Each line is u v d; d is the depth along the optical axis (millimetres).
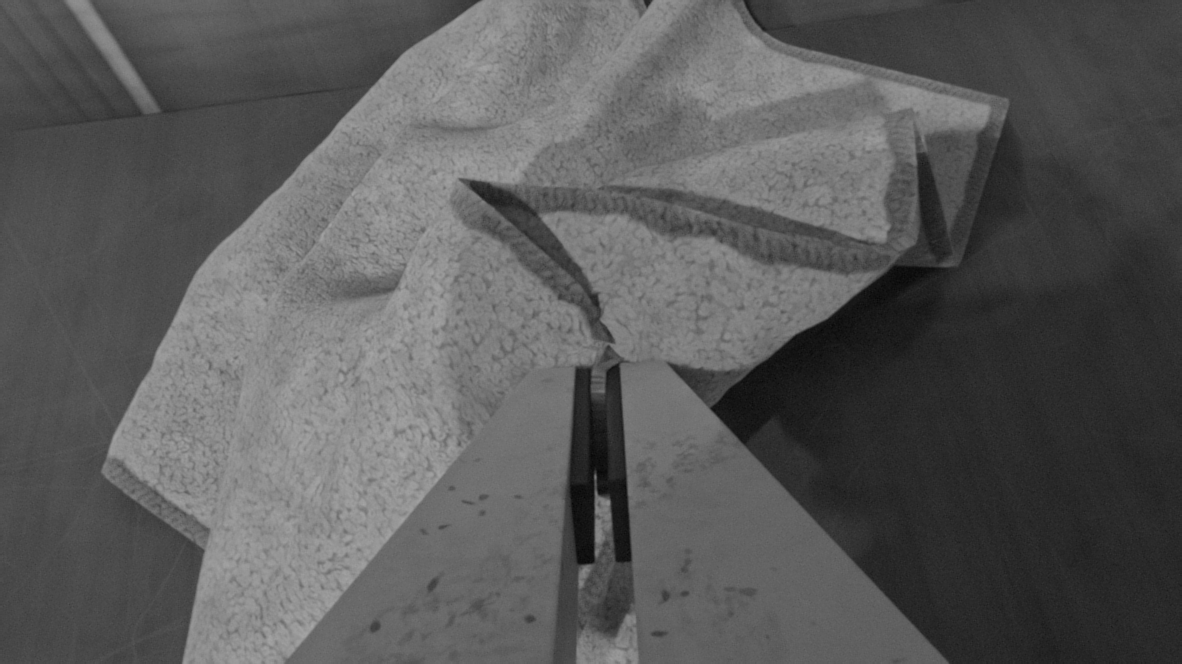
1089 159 208
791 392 183
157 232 212
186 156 223
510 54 204
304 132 225
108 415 188
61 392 192
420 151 187
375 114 214
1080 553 164
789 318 121
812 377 184
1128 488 170
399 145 189
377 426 126
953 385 182
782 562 75
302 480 148
